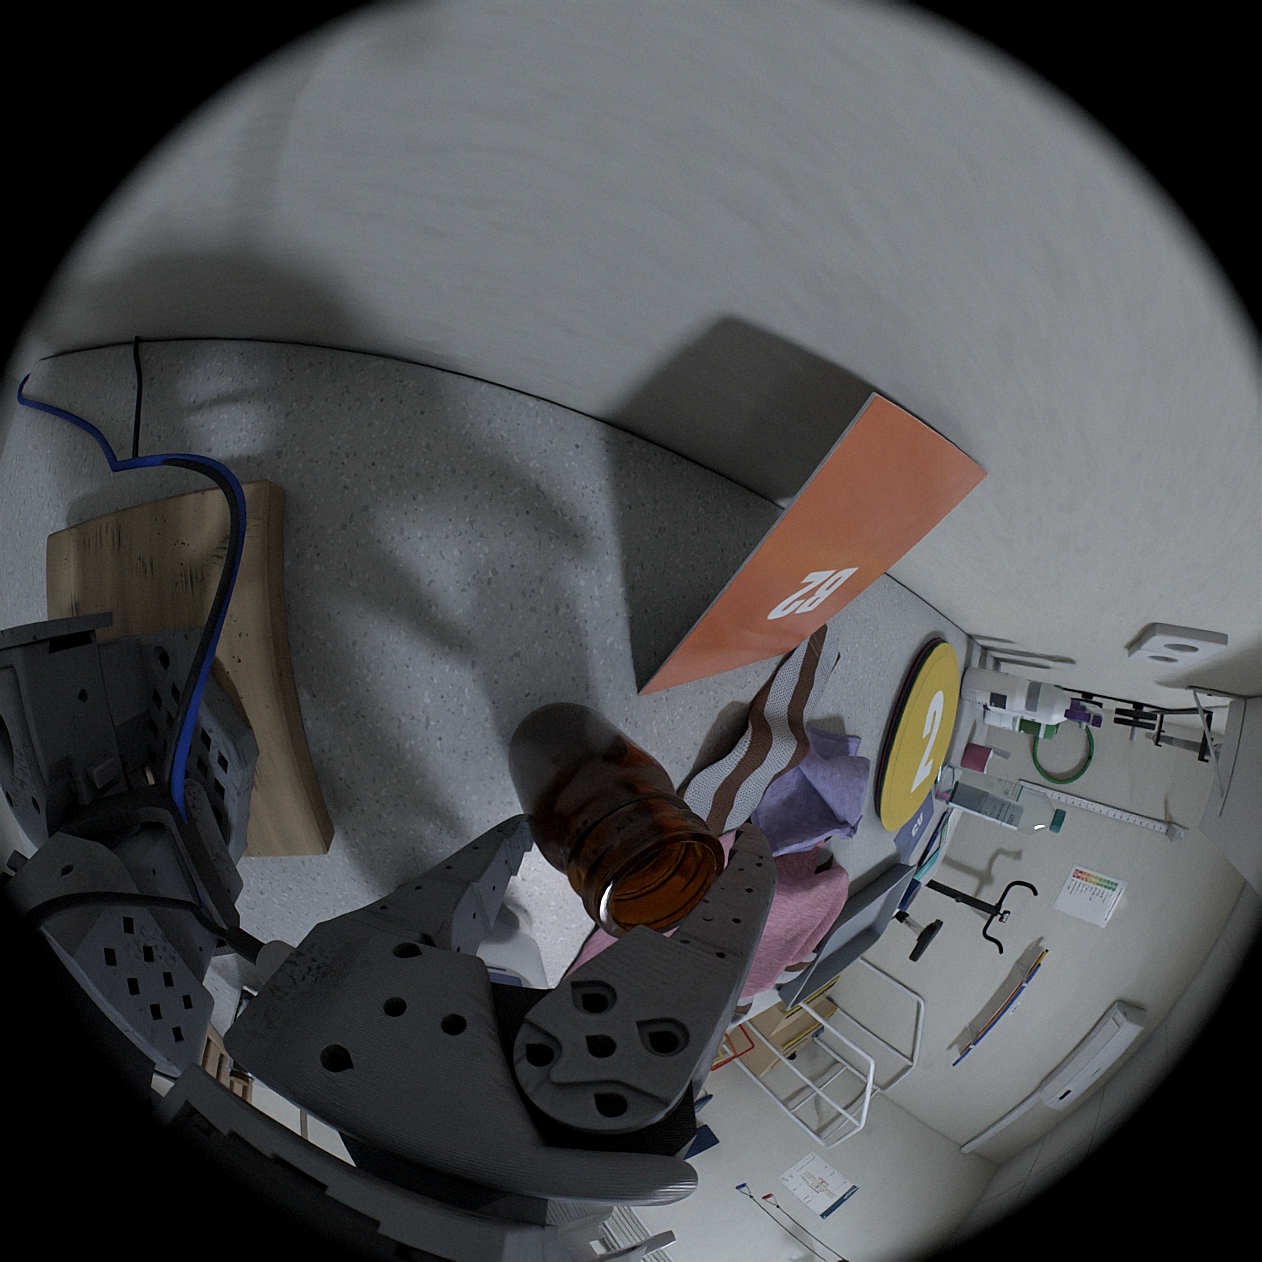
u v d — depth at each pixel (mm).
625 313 85
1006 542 145
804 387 100
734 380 107
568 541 150
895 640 294
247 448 82
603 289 75
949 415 84
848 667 257
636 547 165
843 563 123
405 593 123
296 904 102
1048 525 109
